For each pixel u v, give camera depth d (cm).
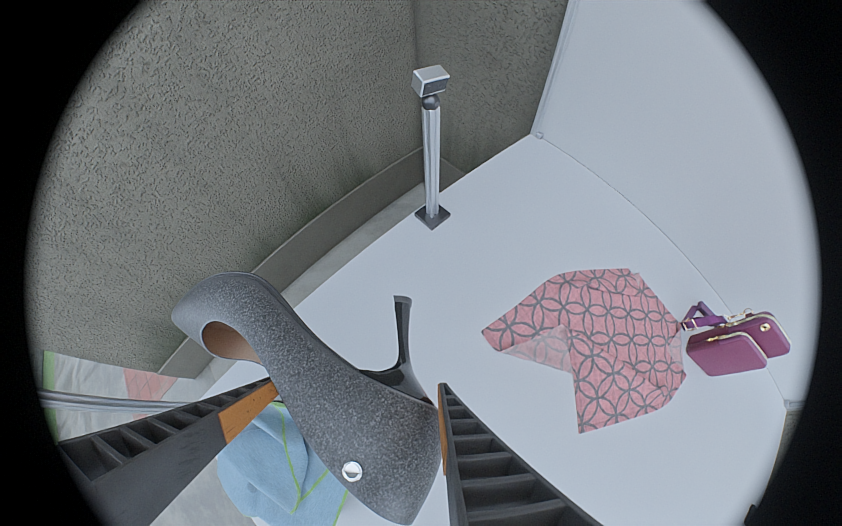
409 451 10.0
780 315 24.9
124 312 55.5
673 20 17.1
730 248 33.8
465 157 109.4
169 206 53.9
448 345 42.3
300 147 79.3
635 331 40.6
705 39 14.9
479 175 57.8
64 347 34.7
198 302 13.5
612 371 37.4
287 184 86.8
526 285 45.9
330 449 9.7
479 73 68.9
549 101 53.5
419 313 44.8
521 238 50.1
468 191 55.7
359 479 8.9
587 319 42.5
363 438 10.0
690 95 24.7
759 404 28.0
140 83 26.2
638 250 48.1
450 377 40.2
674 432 31.4
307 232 112.0
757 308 31.2
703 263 42.8
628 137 43.1
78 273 34.5
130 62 20.8
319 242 123.3
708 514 21.2
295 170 85.0
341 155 96.2
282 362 12.1
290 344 12.8
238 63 42.5
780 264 22.3
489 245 49.7
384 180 126.2
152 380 105.0
